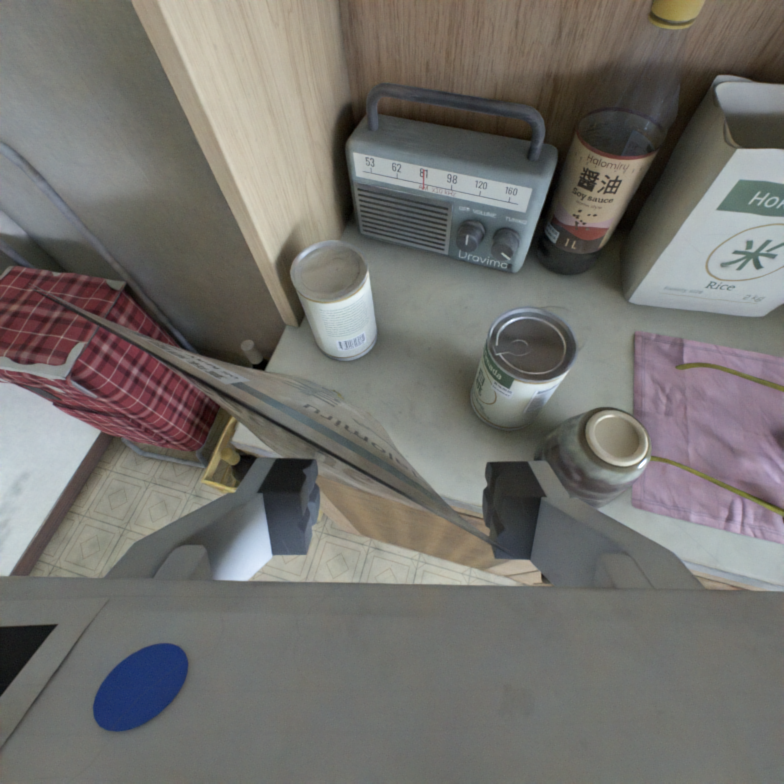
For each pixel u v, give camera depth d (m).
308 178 0.427
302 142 0.398
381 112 0.491
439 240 0.496
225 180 0.316
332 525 1.203
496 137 0.424
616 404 0.424
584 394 0.431
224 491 1.107
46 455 1.152
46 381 0.777
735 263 0.402
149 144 0.641
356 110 0.497
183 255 0.884
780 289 0.421
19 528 1.123
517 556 0.091
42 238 0.980
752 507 0.371
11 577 0.054
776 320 0.463
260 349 1.202
